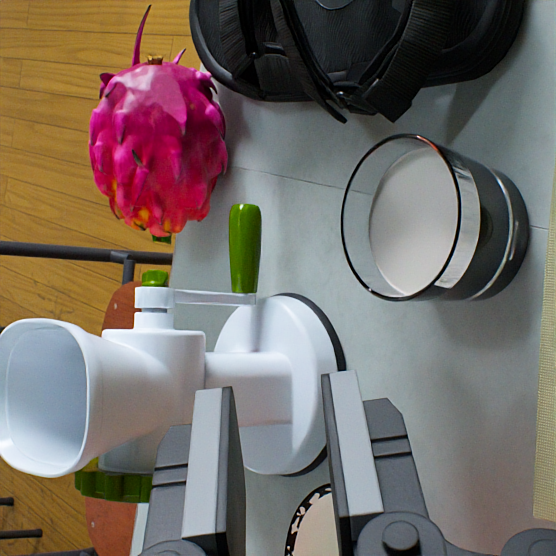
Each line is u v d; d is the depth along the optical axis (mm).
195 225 716
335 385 145
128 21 2042
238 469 148
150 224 651
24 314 2316
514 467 501
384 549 110
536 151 501
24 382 517
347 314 596
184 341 512
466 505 522
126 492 490
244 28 606
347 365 593
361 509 119
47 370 523
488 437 514
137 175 618
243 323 622
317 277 617
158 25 1958
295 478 622
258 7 642
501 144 518
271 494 639
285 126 647
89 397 435
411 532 110
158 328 525
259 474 648
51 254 1252
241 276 592
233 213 596
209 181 667
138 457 499
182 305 722
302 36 525
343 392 143
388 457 134
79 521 2083
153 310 530
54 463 472
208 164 648
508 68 517
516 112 512
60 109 2239
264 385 569
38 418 518
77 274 2143
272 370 574
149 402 491
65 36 2239
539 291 496
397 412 143
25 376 518
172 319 535
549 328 457
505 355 509
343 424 136
